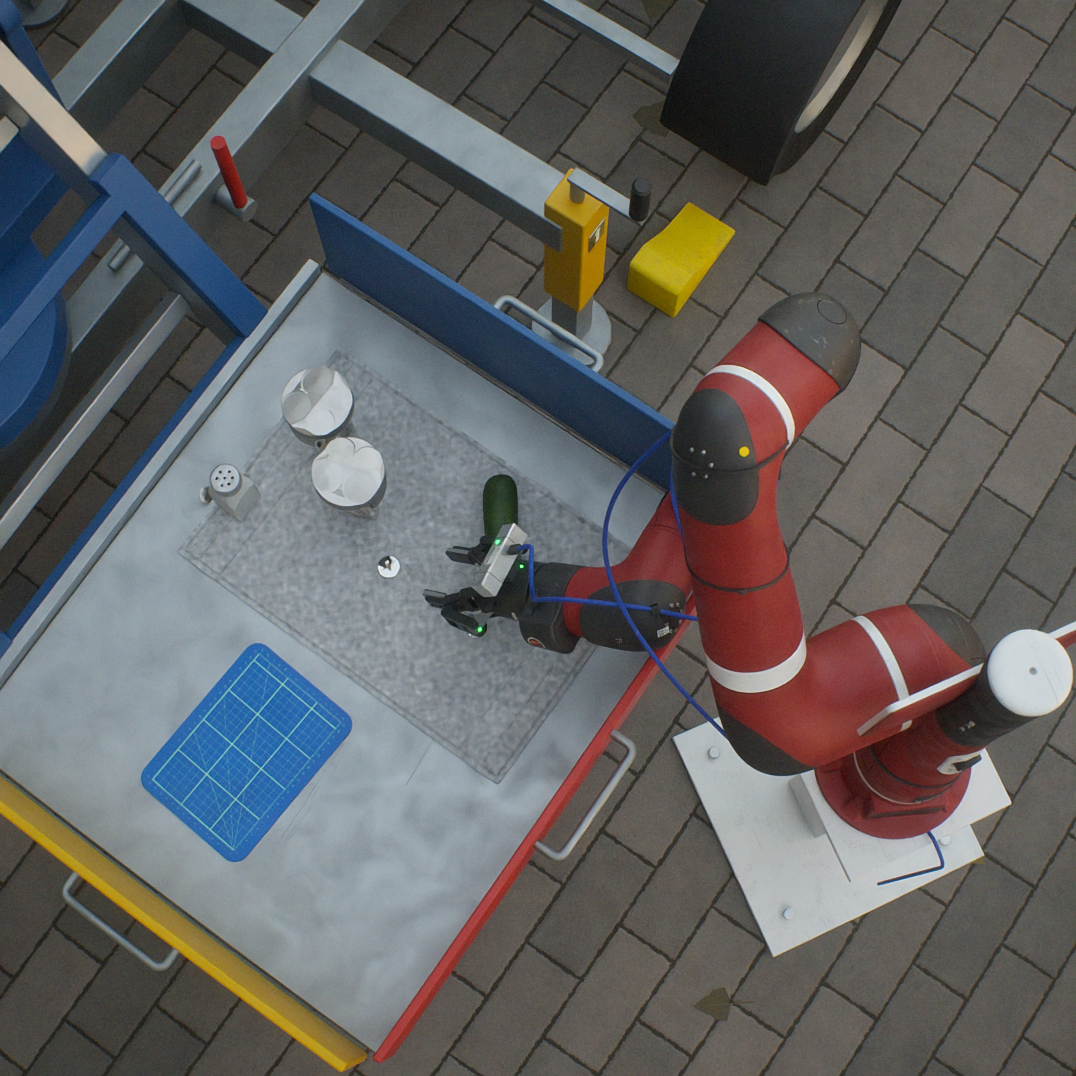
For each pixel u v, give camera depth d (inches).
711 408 55.68
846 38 102.17
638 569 70.72
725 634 61.31
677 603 70.25
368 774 78.18
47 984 94.96
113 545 81.35
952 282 106.49
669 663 99.85
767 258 107.03
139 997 94.74
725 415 55.51
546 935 95.56
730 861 96.11
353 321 84.45
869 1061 93.35
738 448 55.70
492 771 78.00
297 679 79.33
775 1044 93.71
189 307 85.47
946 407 104.14
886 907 95.75
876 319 105.81
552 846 96.96
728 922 95.64
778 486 102.81
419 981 75.55
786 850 96.24
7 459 85.95
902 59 111.10
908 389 104.49
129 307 88.33
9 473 87.11
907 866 95.88
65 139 74.21
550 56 111.31
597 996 94.58
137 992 94.82
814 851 96.20
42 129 73.32
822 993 94.46
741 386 56.05
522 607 73.59
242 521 81.44
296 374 76.28
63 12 112.63
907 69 110.88
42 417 83.88
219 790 77.92
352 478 74.76
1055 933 95.17
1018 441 103.48
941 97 110.27
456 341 81.95
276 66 89.95
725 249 107.23
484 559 73.47
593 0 112.52
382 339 84.16
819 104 105.24
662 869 96.53
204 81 111.11
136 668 79.66
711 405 55.71
